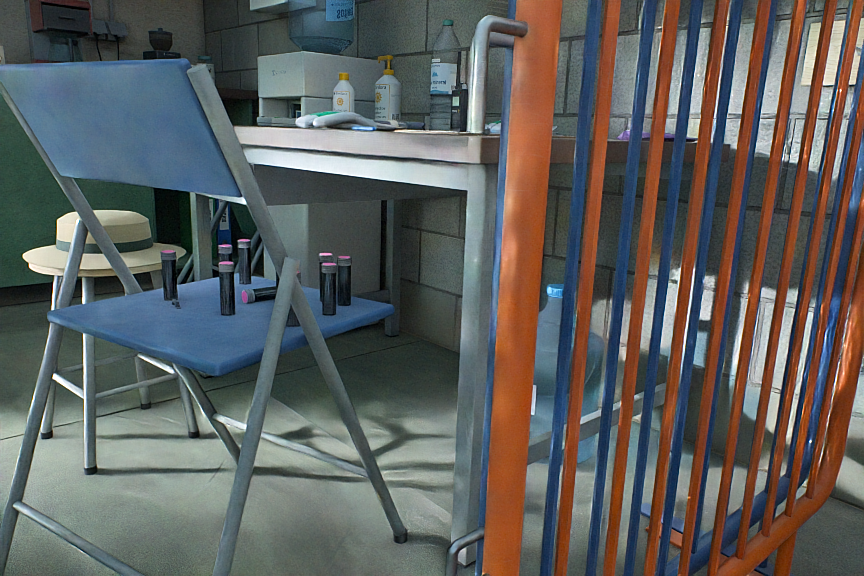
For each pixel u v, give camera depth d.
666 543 0.898
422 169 1.115
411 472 1.473
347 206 2.347
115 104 0.811
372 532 1.250
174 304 1.073
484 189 1.001
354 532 1.248
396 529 1.202
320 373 2.045
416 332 2.453
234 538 0.819
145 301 1.085
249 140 1.481
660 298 0.759
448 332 2.317
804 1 0.730
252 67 3.136
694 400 1.648
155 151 0.831
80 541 0.962
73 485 1.376
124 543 1.194
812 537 1.290
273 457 1.518
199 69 0.701
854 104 1.046
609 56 0.523
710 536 1.012
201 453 1.525
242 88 3.239
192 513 1.291
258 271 3.367
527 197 0.481
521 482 0.539
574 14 1.766
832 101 0.992
